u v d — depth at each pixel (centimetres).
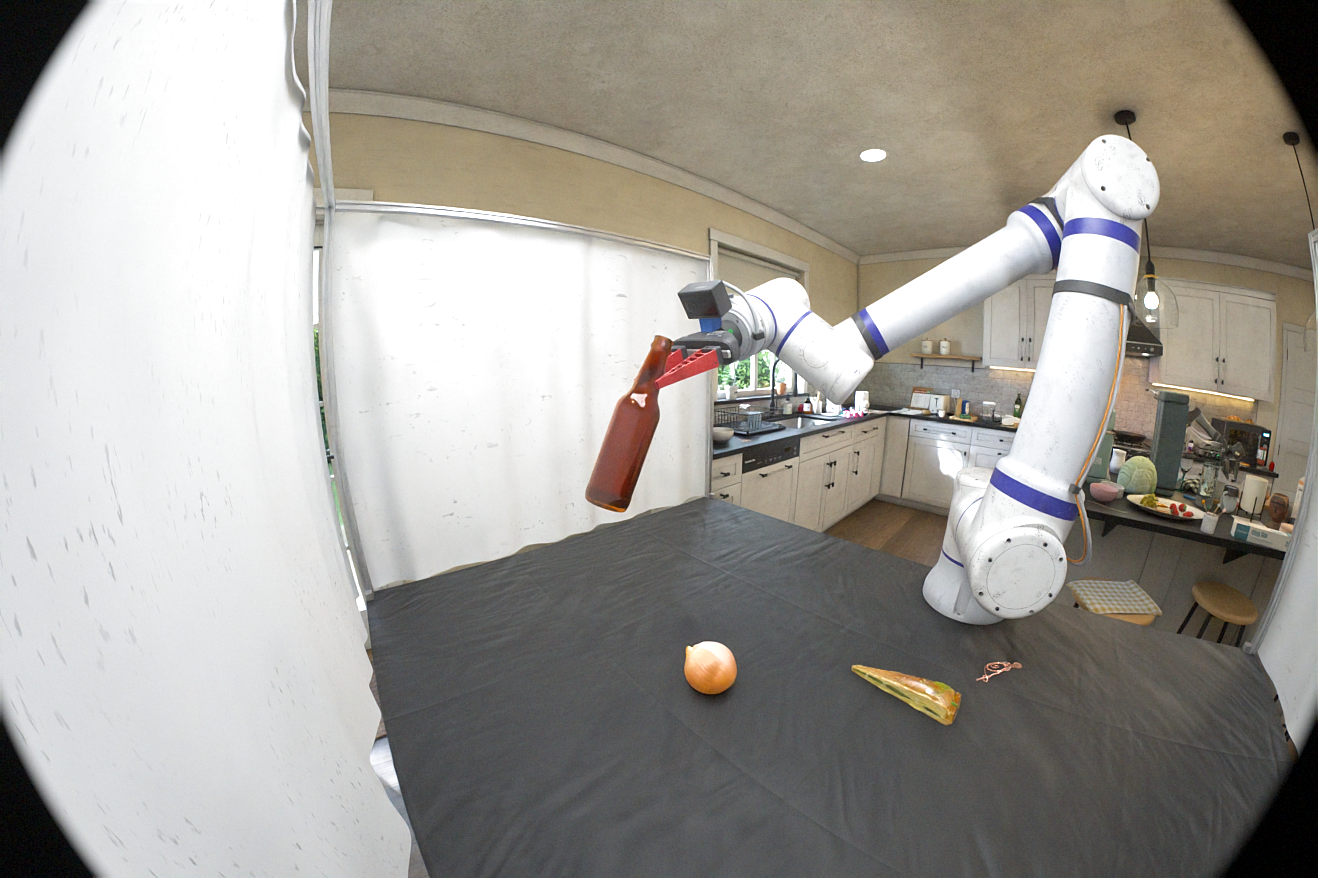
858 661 57.6
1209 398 148.2
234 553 16.8
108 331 6.1
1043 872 15.8
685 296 55.7
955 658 53.6
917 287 61.5
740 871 26.9
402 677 52.1
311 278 58.8
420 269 75.6
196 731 7.0
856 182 219.8
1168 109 52.3
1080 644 47.1
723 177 232.2
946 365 347.0
